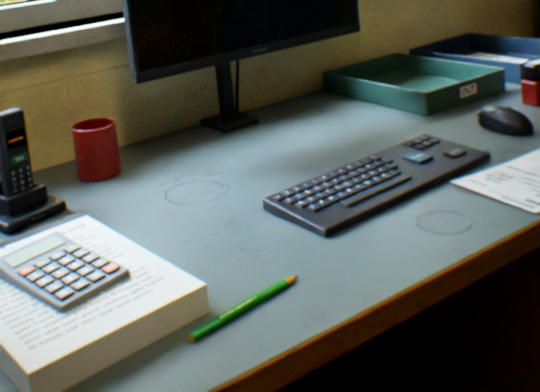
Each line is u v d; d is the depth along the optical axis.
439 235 0.902
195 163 1.272
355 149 1.254
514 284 1.505
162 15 1.239
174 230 1.003
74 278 0.797
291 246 0.916
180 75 1.490
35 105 1.327
